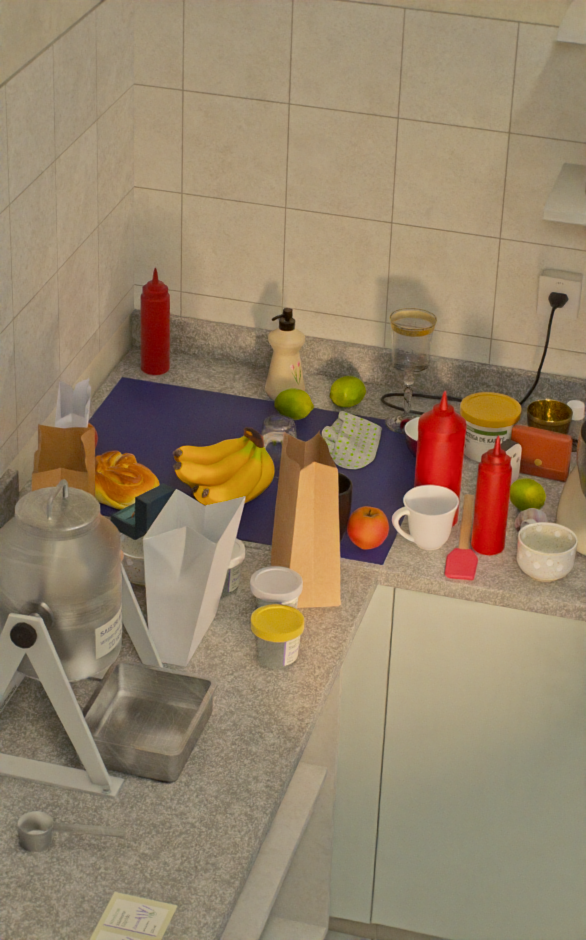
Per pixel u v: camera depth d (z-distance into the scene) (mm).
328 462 3220
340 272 3841
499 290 3772
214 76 3719
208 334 3955
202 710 2926
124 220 3848
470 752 3525
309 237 3823
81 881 2690
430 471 3415
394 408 3829
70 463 3195
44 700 3024
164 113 3781
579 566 3387
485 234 3726
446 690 3476
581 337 3773
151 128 3802
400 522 3483
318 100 3688
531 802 3541
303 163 3755
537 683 3420
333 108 3688
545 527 3375
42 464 3192
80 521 2775
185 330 3964
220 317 3954
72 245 3592
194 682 2998
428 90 3624
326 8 3601
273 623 3087
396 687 3501
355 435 3722
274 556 3323
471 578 3336
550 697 3427
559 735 3459
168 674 3004
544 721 3453
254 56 3680
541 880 3618
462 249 3752
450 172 3687
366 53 3621
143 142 3820
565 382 3802
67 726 2816
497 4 3522
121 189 3801
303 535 3199
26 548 2773
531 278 3743
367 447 3689
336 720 3504
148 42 3721
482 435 3639
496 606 3369
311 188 3774
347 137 3707
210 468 3475
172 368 3938
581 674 3388
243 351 3952
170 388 3864
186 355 3986
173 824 2795
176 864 2725
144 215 3893
